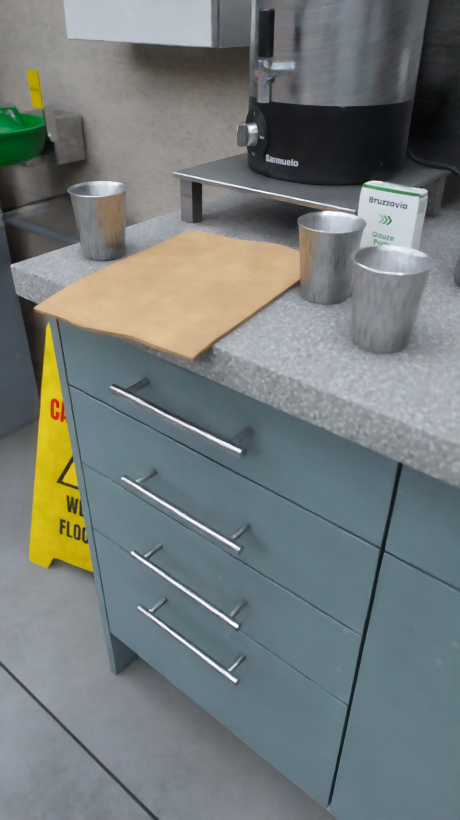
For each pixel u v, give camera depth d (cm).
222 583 84.2
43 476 143.8
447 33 86.6
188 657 101.6
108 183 77.4
